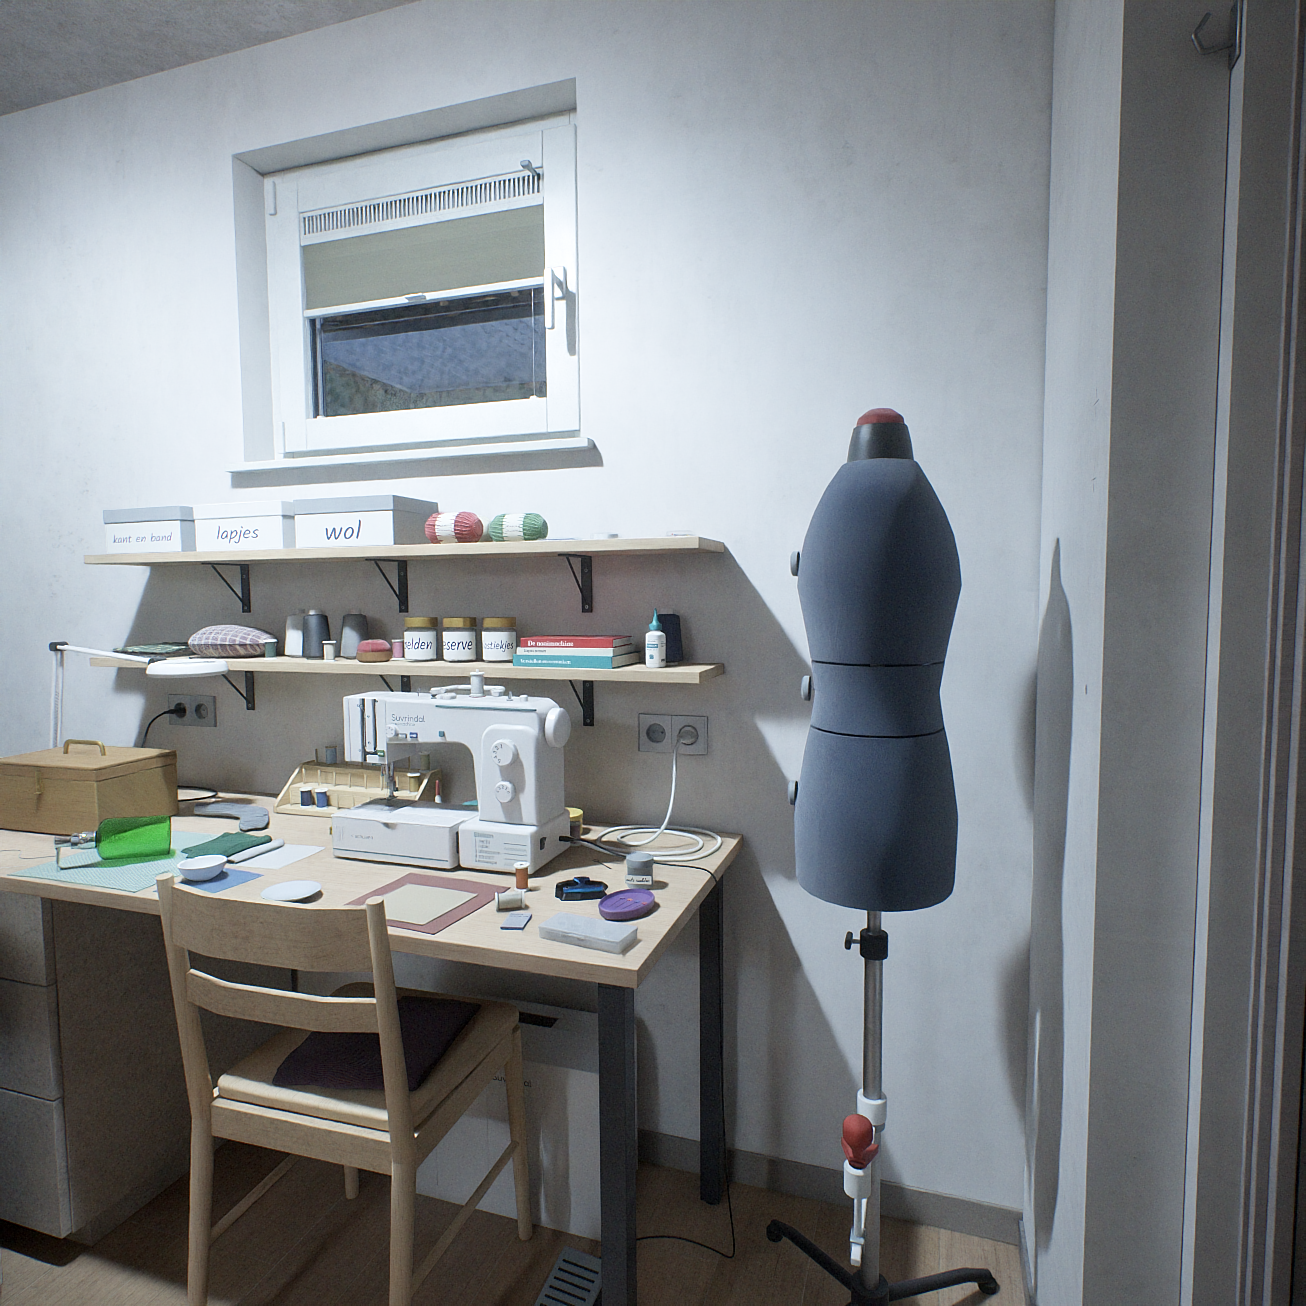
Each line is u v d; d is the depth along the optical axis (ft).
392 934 3.991
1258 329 2.712
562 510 5.858
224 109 6.539
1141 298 2.923
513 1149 5.118
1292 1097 2.731
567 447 5.690
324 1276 5.001
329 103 6.229
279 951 3.884
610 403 5.687
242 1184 5.790
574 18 5.574
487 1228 5.370
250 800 6.618
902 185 4.996
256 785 6.923
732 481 5.455
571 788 5.991
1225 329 2.806
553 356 6.085
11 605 7.703
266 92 6.402
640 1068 5.974
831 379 5.208
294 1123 4.214
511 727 4.811
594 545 5.124
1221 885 2.859
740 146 5.285
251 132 6.473
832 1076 5.526
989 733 5.059
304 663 5.897
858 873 3.776
